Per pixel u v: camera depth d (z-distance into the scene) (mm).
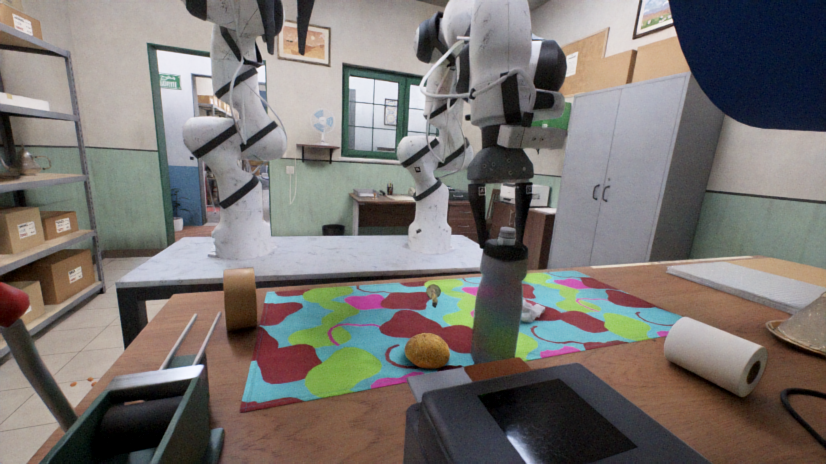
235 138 871
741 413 466
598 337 647
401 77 4107
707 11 55
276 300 717
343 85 3925
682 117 2056
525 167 493
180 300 692
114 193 3325
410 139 1044
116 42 3080
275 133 932
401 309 712
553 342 618
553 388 264
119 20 3054
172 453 255
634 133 2333
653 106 2207
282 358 519
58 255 2355
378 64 3887
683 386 516
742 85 62
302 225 4004
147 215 3458
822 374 574
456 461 198
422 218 1099
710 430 431
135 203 3401
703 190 2278
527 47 447
